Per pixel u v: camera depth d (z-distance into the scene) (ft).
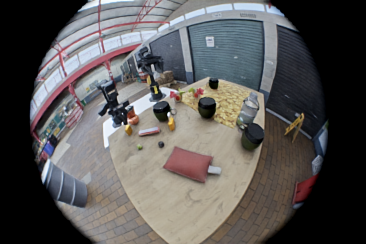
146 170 0.916
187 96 2.097
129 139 1.331
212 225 0.343
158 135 1.323
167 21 22.118
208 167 0.803
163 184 0.775
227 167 0.801
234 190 0.577
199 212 0.490
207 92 2.148
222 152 0.957
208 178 0.762
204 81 2.840
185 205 0.572
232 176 0.704
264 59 2.878
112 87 1.028
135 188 0.729
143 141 1.269
